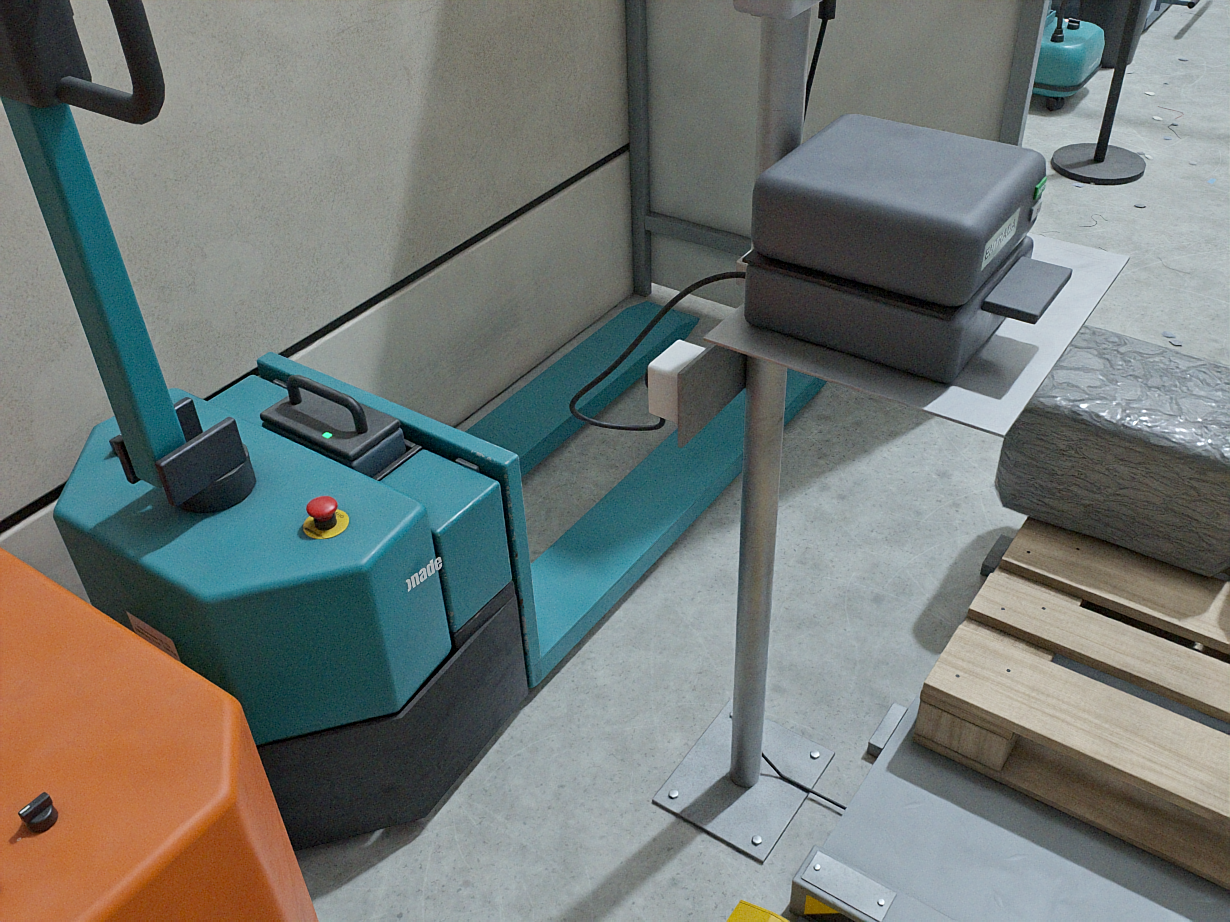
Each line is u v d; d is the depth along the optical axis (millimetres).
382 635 1516
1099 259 1224
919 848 1670
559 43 2467
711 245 2836
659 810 1789
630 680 2001
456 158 2316
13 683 1138
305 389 1689
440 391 2524
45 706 1113
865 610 2116
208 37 1759
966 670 1748
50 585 1251
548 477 2461
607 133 2727
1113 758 1611
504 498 1694
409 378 2422
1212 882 1612
